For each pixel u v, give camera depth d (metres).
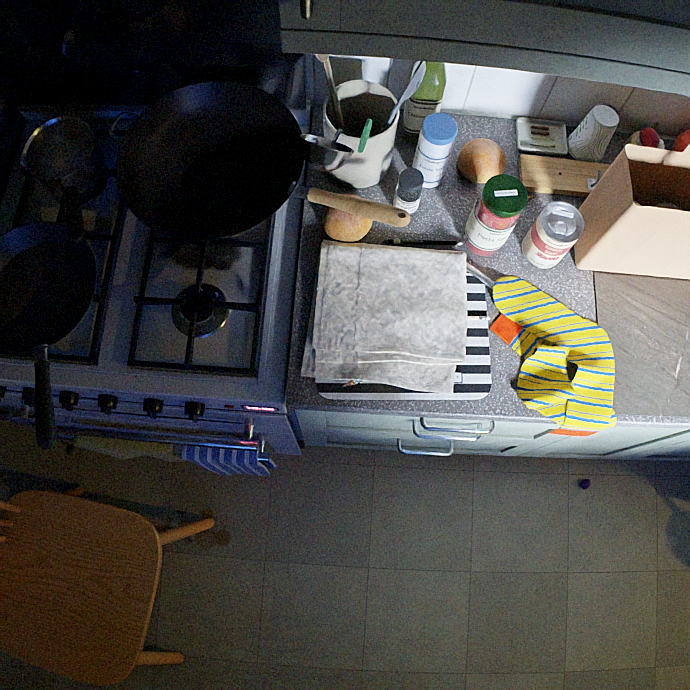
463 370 1.009
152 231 1.090
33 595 1.304
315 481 1.839
